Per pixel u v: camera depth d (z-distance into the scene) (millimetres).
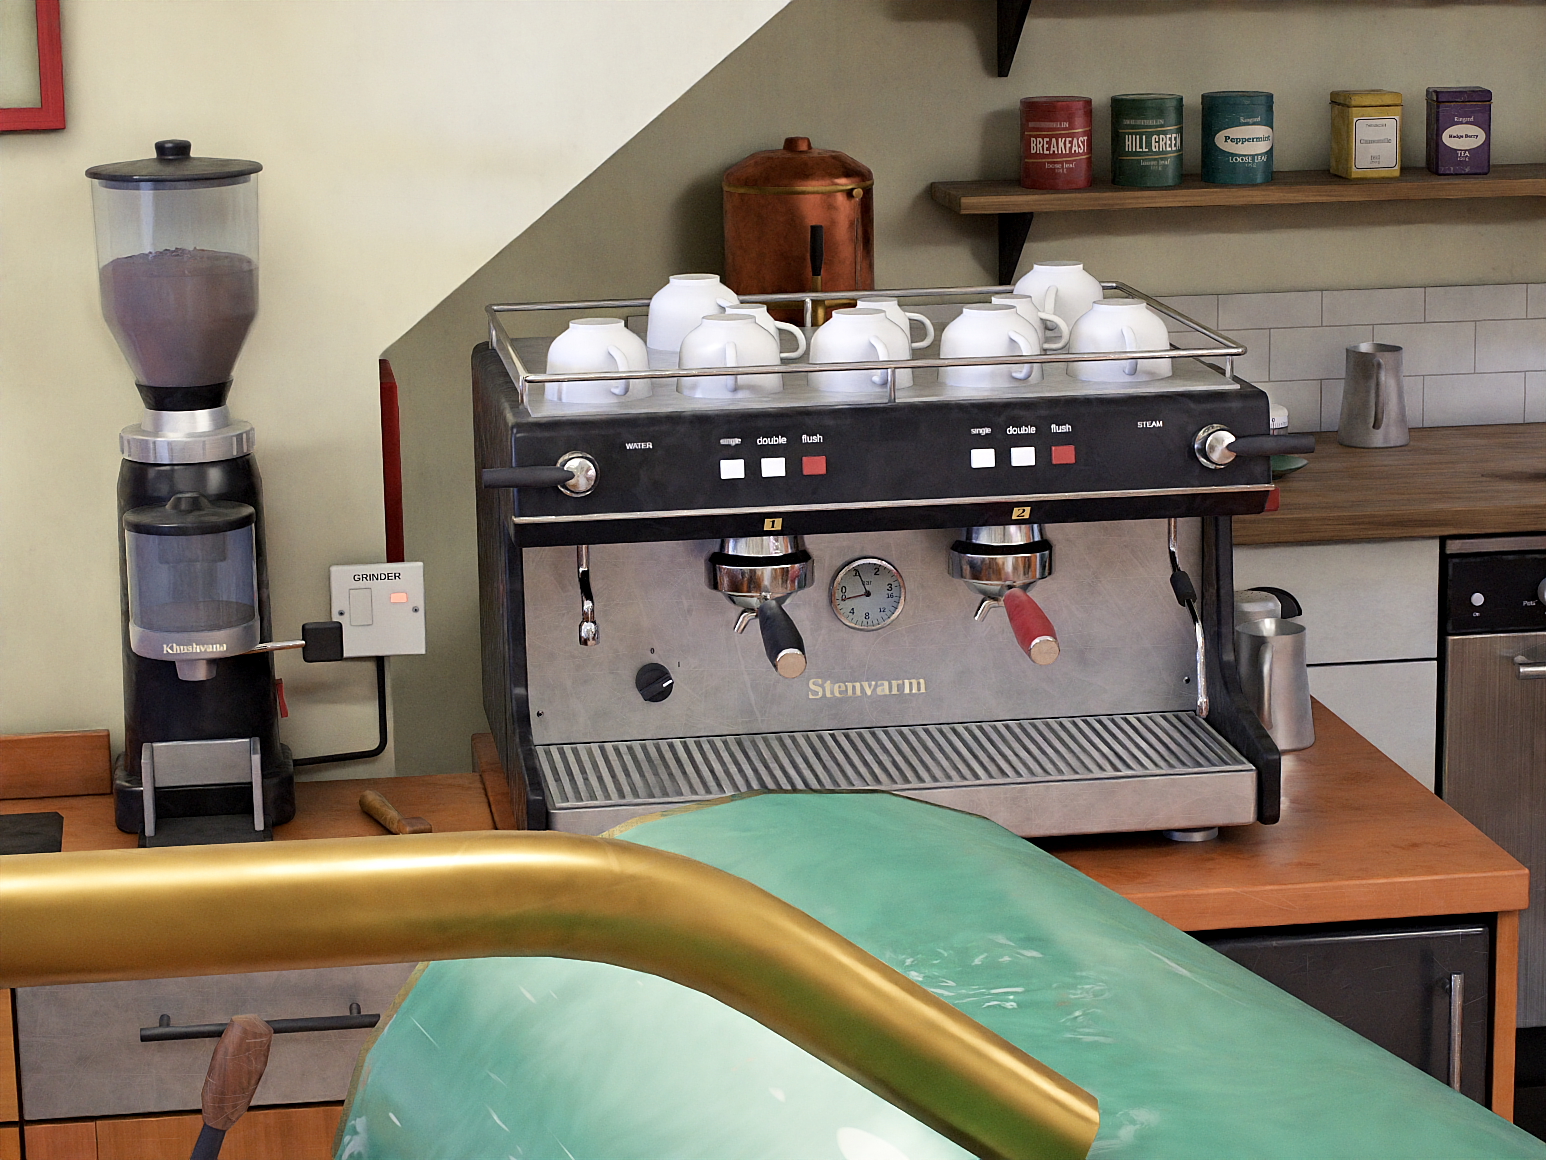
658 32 3361
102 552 3381
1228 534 3253
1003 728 3276
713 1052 398
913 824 461
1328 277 5183
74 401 3349
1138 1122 354
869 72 5029
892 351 3136
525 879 317
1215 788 3131
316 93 3326
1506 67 5160
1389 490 4773
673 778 3252
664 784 3111
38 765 3387
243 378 3368
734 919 325
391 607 3408
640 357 3115
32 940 301
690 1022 406
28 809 3357
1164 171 4944
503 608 3205
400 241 3364
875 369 3079
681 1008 410
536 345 3432
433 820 3299
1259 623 3535
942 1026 335
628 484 3041
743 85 5008
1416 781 3370
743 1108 384
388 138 3344
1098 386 3137
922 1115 338
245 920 308
